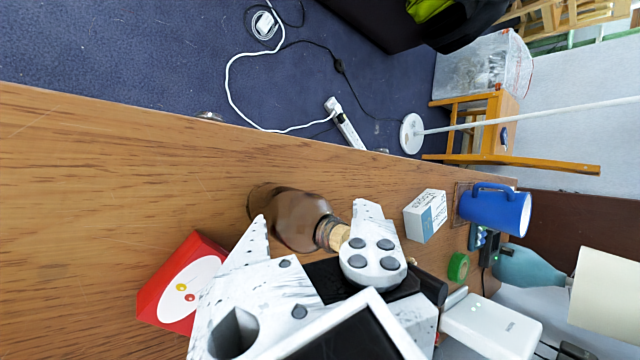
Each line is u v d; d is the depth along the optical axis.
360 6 0.970
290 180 0.207
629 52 1.435
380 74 1.321
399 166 0.314
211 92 0.786
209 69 0.774
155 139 0.143
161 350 0.158
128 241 0.140
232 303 0.063
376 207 0.137
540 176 1.729
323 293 0.070
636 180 1.394
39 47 0.545
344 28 1.118
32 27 0.536
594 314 0.494
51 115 0.115
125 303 0.143
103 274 0.135
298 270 0.074
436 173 0.385
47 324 0.123
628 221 0.812
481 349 0.384
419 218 0.312
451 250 0.464
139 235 0.143
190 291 0.139
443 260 0.444
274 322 0.057
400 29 1.080
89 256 0.130
